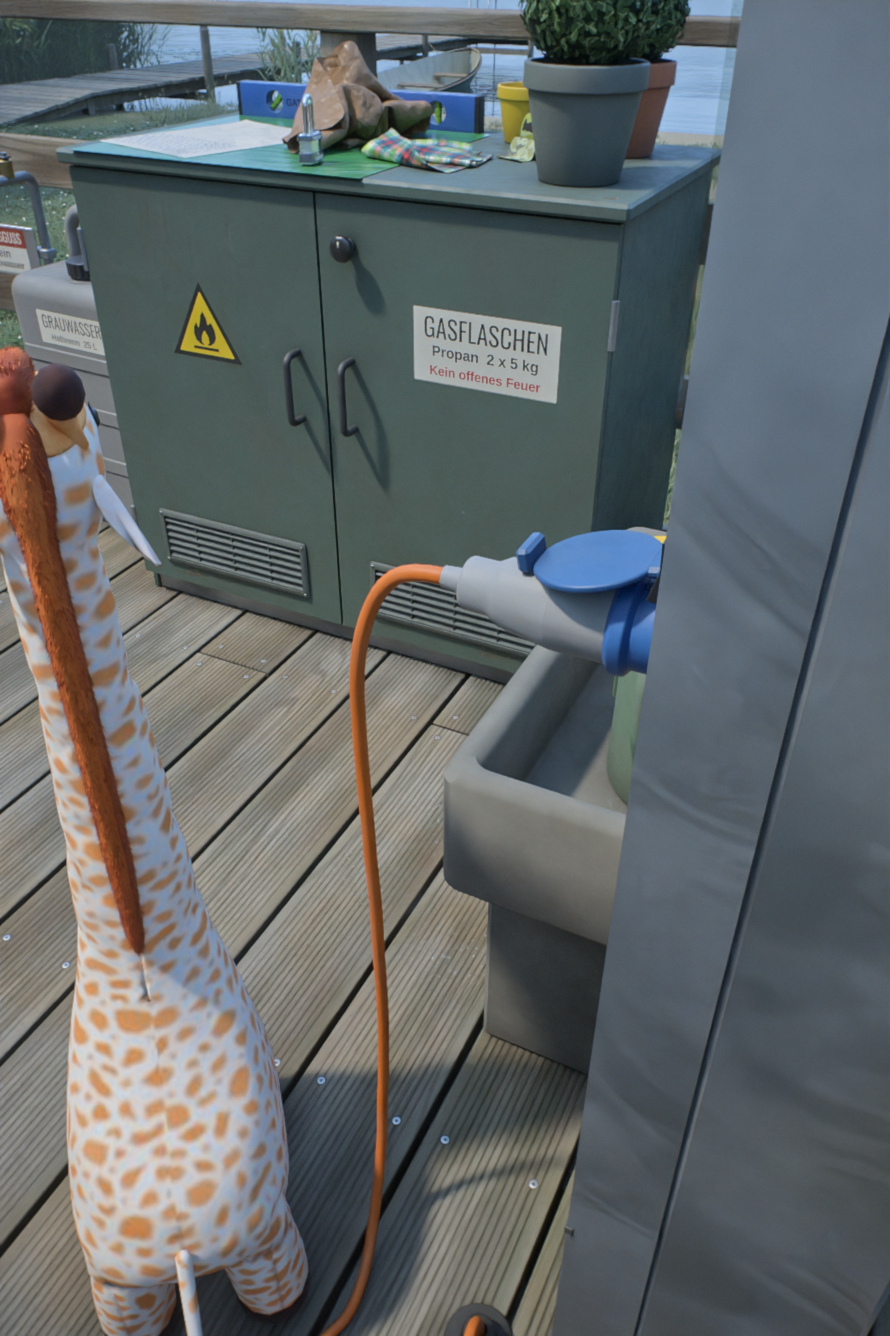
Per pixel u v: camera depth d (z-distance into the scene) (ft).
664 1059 1.547
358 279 4.512
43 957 3.981
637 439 4.986
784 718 1.139
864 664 1.062
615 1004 1.530
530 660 3.287
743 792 1.218
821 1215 1.578
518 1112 3.460
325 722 5.238
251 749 5.014
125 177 4.768
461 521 4.951
